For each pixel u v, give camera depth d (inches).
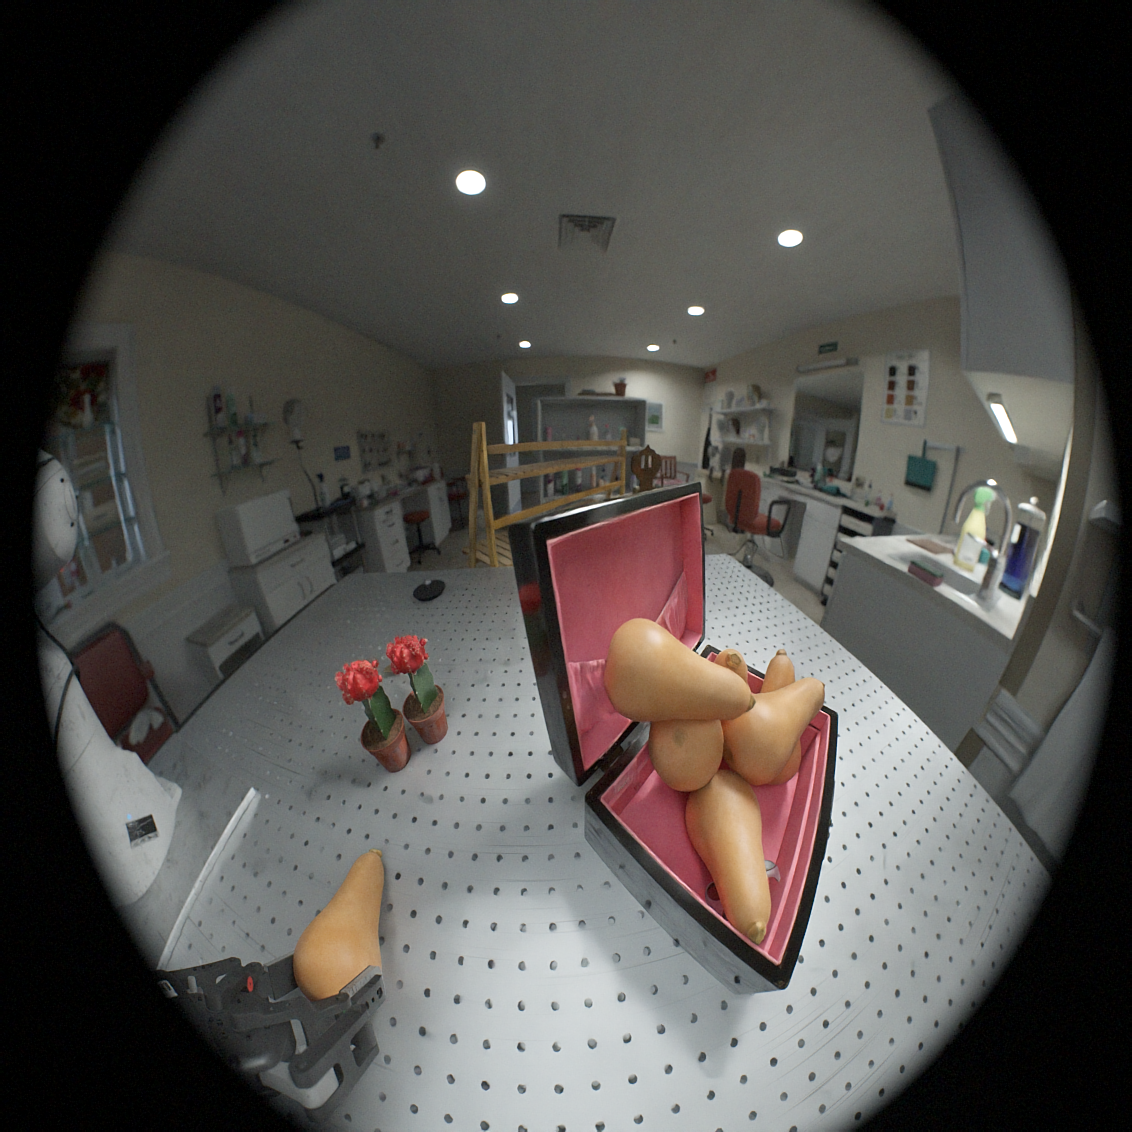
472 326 104.37
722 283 67.92
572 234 54.03
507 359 160.00
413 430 136.78
